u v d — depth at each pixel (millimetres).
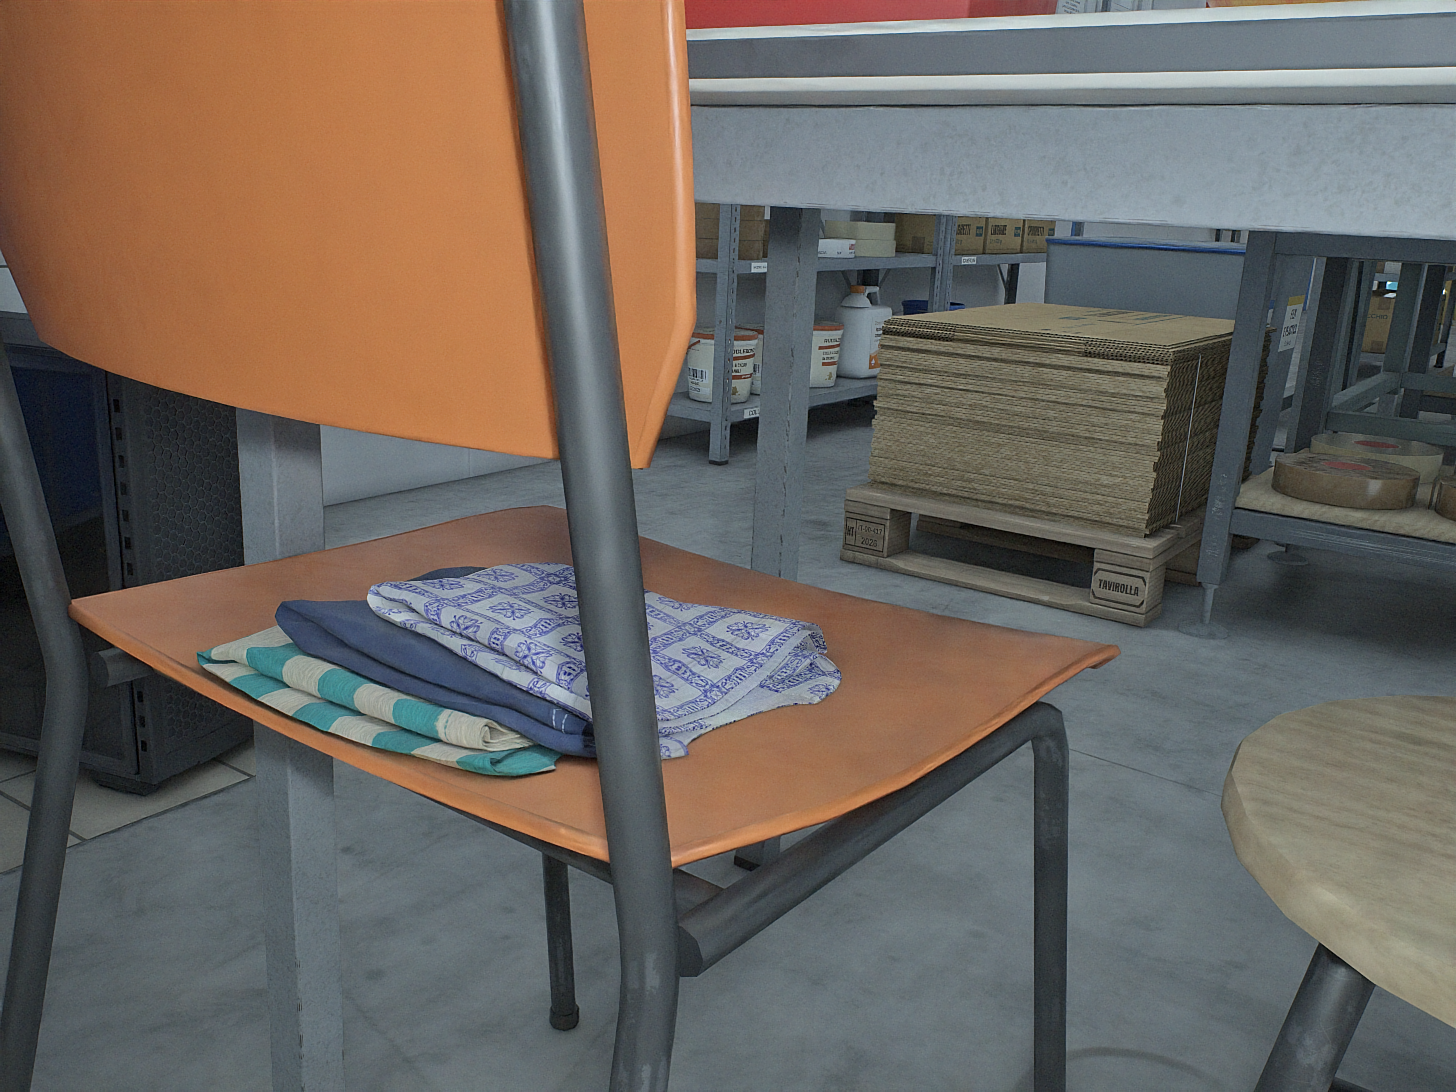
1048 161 464
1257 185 426
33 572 628
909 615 748
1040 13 630
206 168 445
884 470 2481
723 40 466
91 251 517
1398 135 400
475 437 418
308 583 735
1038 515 2320
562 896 1031
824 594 788
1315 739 575
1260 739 571
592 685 392
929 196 493
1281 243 1998
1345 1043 476
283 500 764
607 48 347
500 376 403
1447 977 407
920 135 491
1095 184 456
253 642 594
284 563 763
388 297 414
